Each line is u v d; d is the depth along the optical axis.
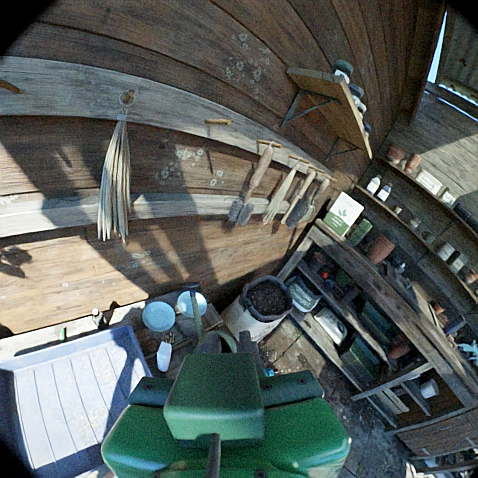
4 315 0.195
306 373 0.076
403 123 0.968
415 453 0.567
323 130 0.602
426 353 0.672
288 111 0.432
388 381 0.857
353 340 1.268
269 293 0.951
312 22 0.229
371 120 0.786
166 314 0.568
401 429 0.715
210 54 0.219
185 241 0.568
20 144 0.115
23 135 0.112
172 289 0.705
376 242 0.962
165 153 0.329
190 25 0.157
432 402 0.697
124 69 0.161
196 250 0.636
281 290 1.043
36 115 0.113
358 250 1.046
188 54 0.199
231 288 1.135
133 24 0.112
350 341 1.303
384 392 1.028
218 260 0.791
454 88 0.577
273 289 1.000
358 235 1.023
